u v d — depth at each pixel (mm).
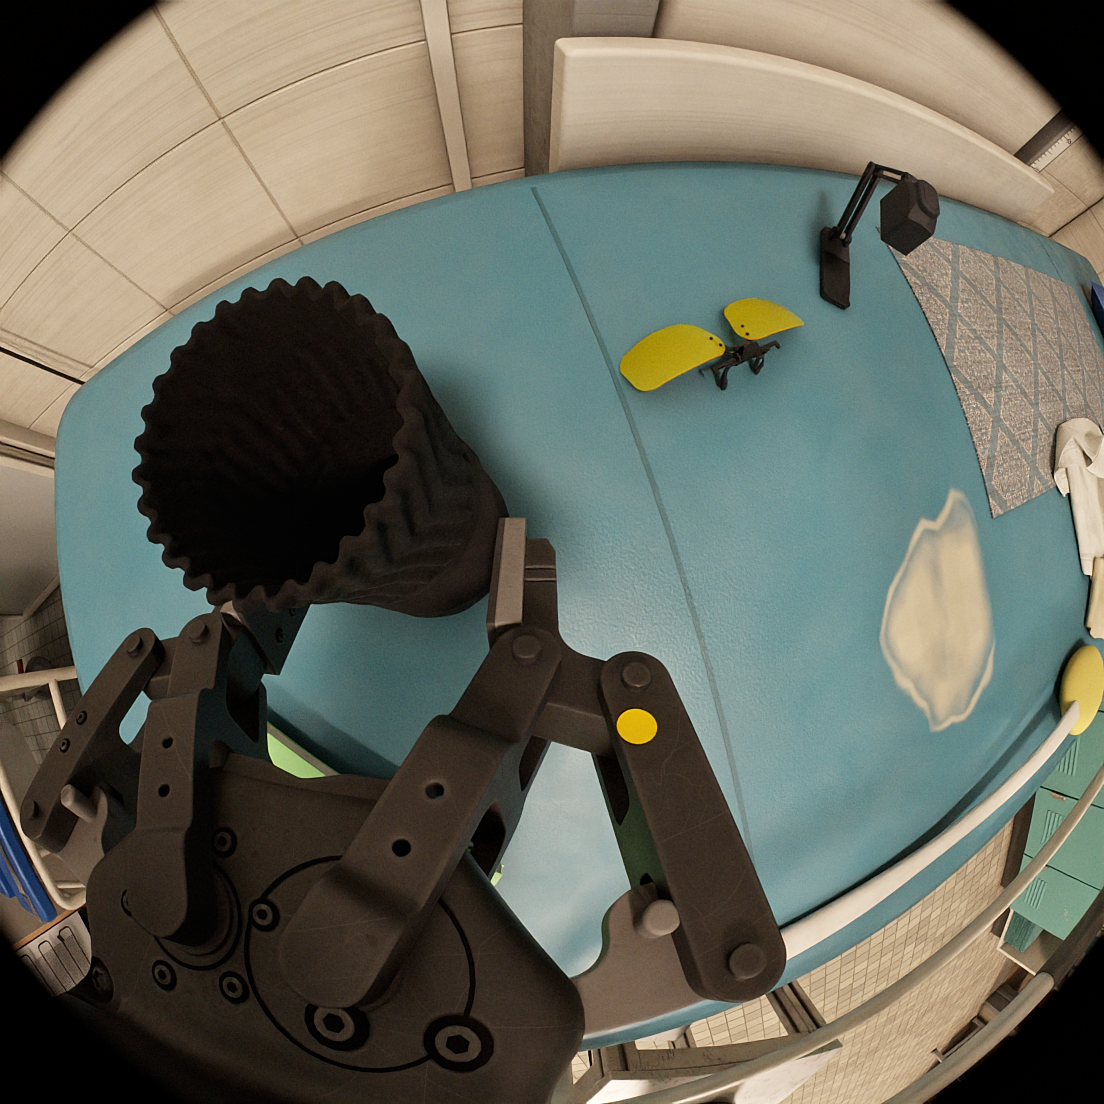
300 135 264
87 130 105
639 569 242
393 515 58
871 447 252
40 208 132
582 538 242
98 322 325
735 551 244
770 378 253
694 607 241
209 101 172
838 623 243
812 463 250
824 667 241
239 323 59
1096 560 250
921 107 182
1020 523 256
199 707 58
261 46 145
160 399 54
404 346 56
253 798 53
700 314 254
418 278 250
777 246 262
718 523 245
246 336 62
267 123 231
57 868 516
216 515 72
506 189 258
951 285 269
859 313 261
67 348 318
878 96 178
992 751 241
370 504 56
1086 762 486
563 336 250
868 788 236
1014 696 245
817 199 269
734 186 265
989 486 254
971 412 258
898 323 262
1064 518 260
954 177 260
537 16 183
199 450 67
